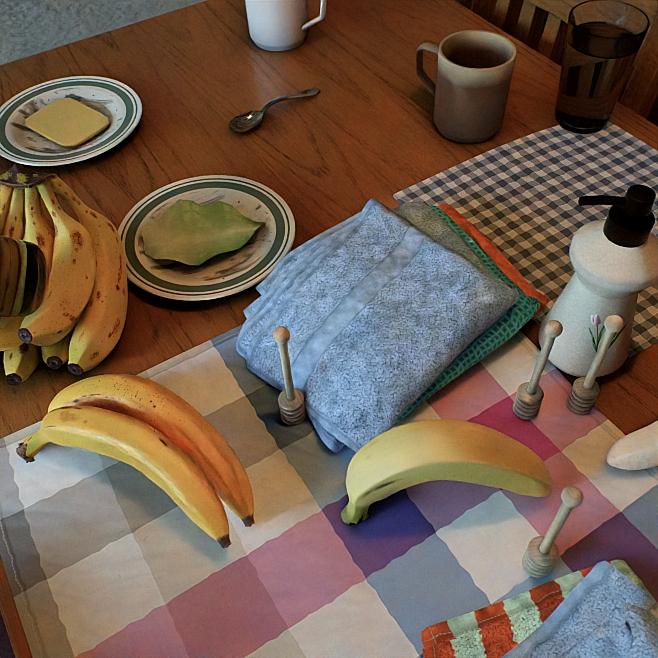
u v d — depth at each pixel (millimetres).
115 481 548
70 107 851
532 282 666
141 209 724
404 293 580
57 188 605
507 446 480
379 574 496
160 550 512
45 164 775
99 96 867
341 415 541
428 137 815
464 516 521
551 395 586
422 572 496
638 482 534
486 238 690
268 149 810
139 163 801
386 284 587
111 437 508
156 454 497
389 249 613
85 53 957
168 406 532
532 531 512
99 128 822
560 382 594
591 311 540
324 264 609
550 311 591
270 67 920
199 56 943
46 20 1525
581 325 552
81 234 618
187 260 682
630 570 483
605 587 440
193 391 599
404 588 489
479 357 583
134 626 479
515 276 647
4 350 574
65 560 509
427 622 475
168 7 1653
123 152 815
